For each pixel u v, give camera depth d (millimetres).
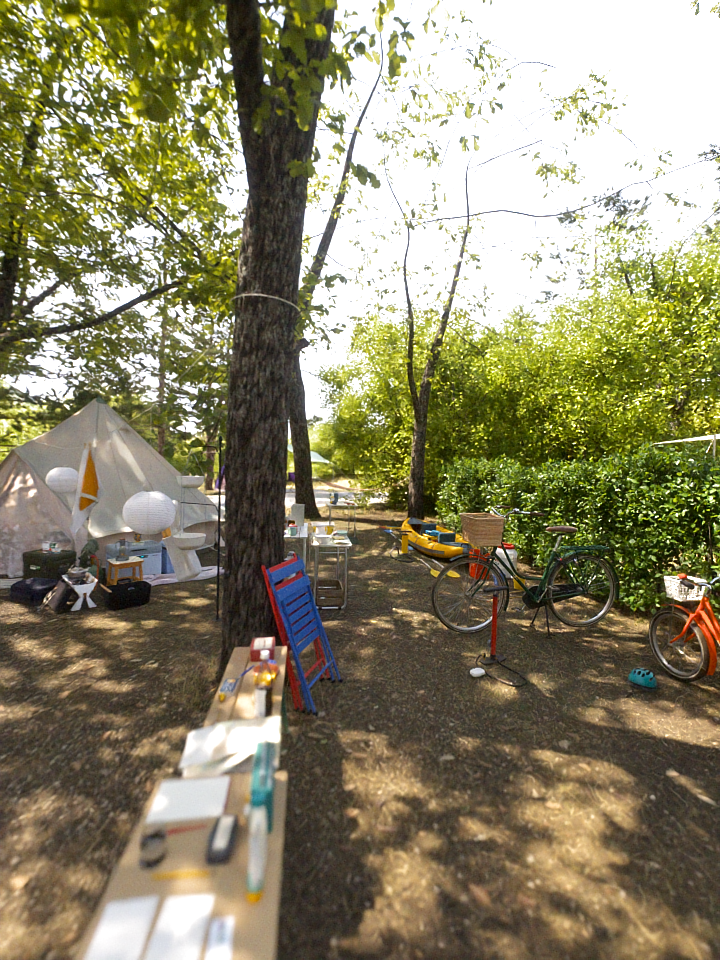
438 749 2254
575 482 5105
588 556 3930
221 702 1817
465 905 1452
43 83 7368
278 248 2598
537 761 2181
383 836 1715
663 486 3986
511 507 6713
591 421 8909
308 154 2594
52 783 1948
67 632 3622
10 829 1705
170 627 3784
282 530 2842
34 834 1685
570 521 5750
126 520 3389
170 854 1073
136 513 3348
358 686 2874
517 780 2041
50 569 4606
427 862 1607
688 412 11214
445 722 2486
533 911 1439
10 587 4343
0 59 8778
